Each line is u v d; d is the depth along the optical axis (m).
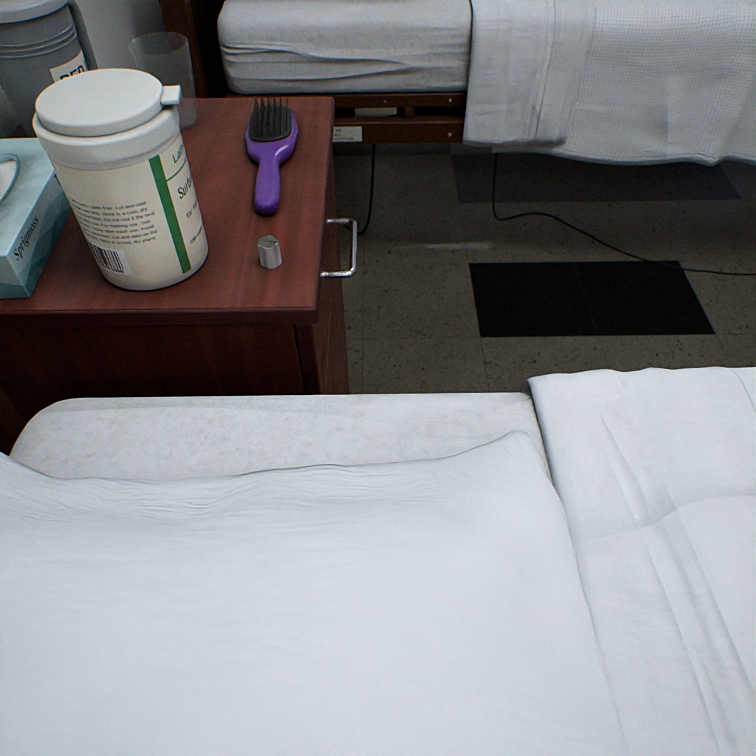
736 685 0.388
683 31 1.240
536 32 1.235
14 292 0.604
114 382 0.683
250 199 0.718
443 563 0.349
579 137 1.399
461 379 1.544
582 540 0.467
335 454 0.524
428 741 0.279
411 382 1.539
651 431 0.516
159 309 0.600
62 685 0.284
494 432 0.538
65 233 0.679
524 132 1.377
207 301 0.605
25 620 0.308
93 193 0.531
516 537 0.396
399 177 2.144
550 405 0.547
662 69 1.291
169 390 0.693
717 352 1.596
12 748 0.264
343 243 1.906
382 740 0.276
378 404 0.559
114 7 1.197
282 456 0.523
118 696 0.282
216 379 0.680
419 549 0.357
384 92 1.354
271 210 0.690
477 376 1.550
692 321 1.670
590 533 0.469
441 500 0.426
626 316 1.685
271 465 0.518
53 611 0.311
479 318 1.686
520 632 0.342
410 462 0.500
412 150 2.261
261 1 1.300
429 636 0.314
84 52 0.810
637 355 1.591
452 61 1.292
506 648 0.329
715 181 2.110
